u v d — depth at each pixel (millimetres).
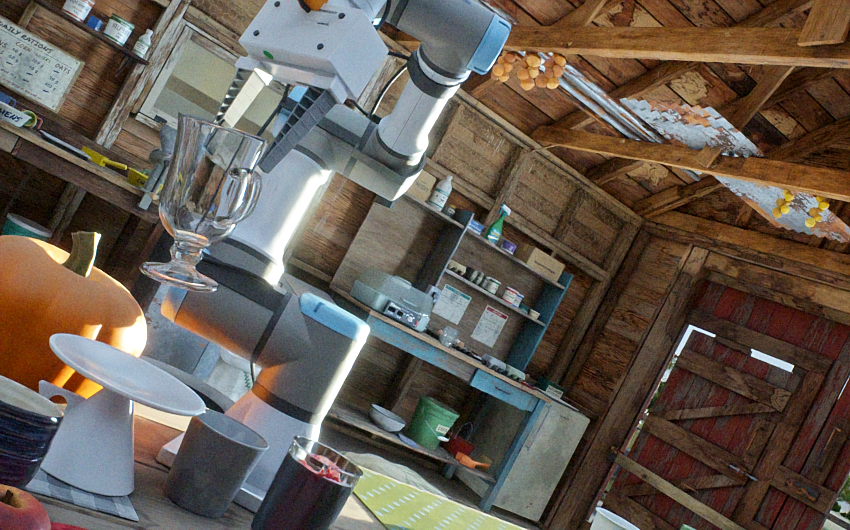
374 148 1074
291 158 1052
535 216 6435
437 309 6079
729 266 6045
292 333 994
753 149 4485
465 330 6231
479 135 6064
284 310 1001
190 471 857
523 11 5320
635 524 5869
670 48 3499
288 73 829
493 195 6183
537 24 5392
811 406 5304
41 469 770
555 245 6465
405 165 1075
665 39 3546
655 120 4836
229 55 5064
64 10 4499
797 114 5774
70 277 926
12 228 4466
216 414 922
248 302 991
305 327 1000
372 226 5710
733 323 5954
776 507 5208
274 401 996
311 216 5512
